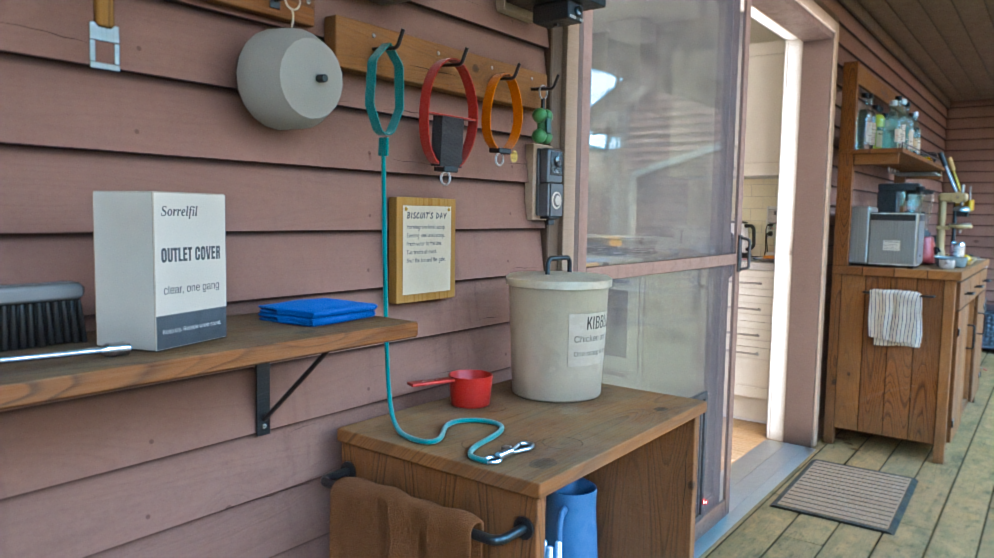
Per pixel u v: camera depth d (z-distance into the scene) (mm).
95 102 923
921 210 6280
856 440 3911
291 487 1209
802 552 2588
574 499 1448
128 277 798
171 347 813
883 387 3685
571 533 1452
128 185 962
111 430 964
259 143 1109
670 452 1459
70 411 926
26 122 859
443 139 1328
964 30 4497
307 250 1199
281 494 1193
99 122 925
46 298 805
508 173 1605
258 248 1127
